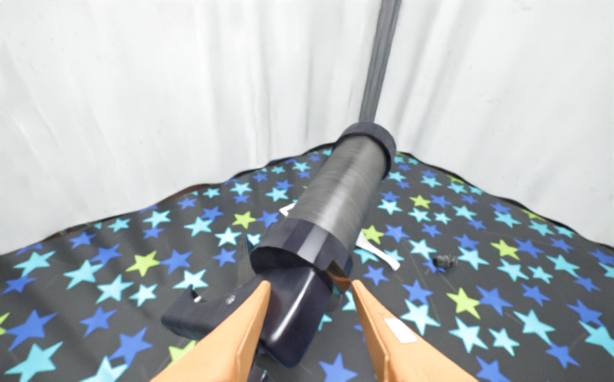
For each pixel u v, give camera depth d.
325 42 0.747
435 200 0.716
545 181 0.667
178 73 0.547
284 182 0.744
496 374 0.374
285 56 0.683
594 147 0.575
